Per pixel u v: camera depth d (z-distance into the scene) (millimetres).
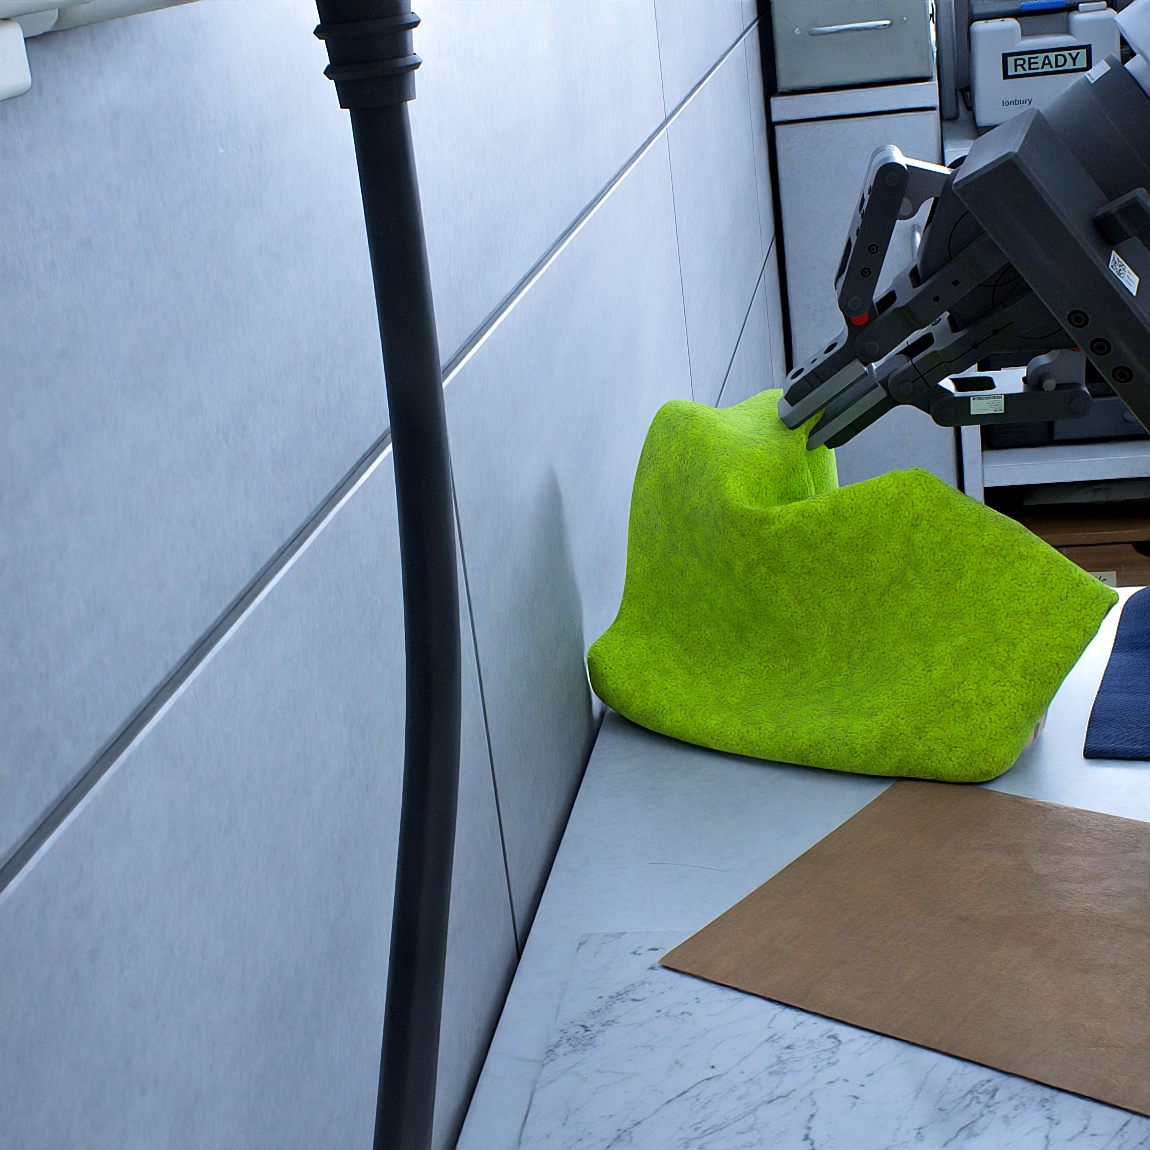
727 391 1391
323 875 450
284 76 456
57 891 318
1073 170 642
